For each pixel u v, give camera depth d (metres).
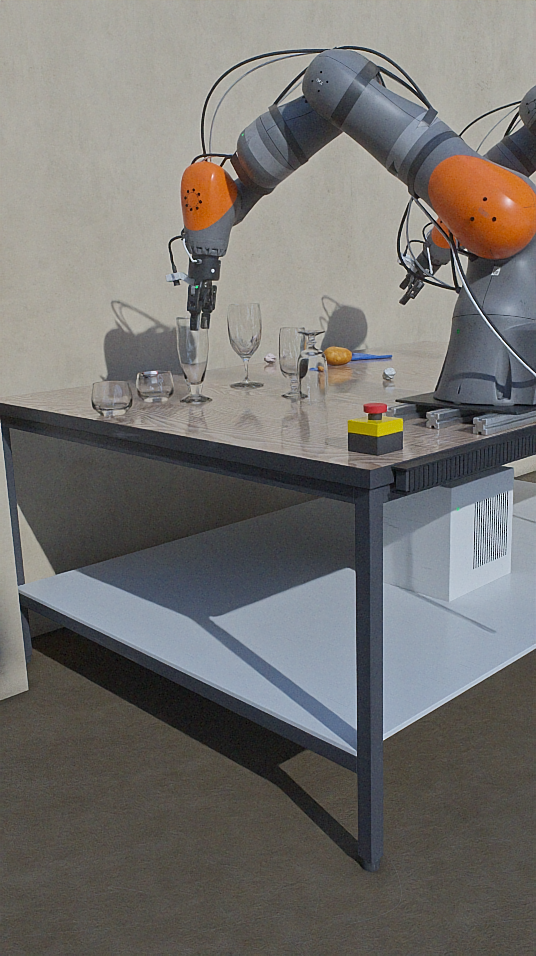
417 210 3.520
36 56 2.350
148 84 2.595
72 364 2.563
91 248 2.549
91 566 2.526
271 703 1.702
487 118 3.744
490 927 1.424
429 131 1.705
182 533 2.942
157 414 1.960
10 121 2.328
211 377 2.592
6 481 2.150
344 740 1.562
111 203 2.571
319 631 2.029
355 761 1.533
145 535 2.838
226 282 2.909
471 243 1.679
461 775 1.847
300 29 2.962
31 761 1.952
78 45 2.426
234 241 2.906
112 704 2.197
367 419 1.500
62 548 2.634
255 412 1.945
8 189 2.352
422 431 1.667
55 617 2.242
